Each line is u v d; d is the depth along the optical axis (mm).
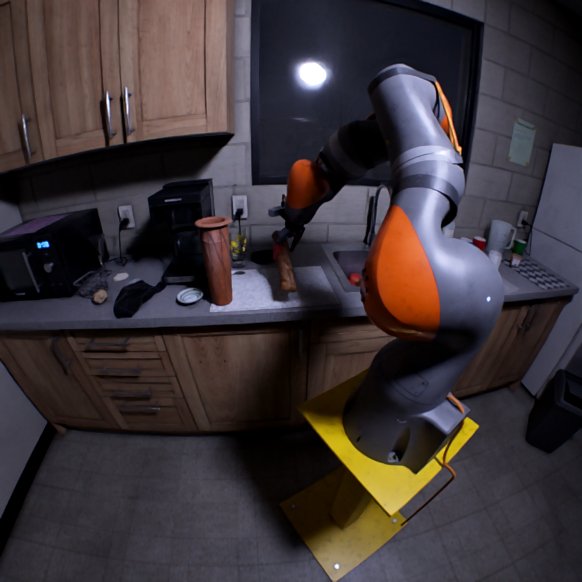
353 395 607
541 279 1194
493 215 1520
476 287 334
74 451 1164
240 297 975
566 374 1235
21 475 881
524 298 1074
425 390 435
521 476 1090
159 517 968
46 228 859
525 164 1355
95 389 1051
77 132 744
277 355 1073
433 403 444
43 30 514
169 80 729
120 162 1098
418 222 374
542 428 1167
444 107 426
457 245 363
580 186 1110
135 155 1100
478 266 341
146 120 784
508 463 1175
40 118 671
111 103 718
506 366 1425
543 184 1440
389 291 367
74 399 1079
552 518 848
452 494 1083
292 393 1193
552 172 1287
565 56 982
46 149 735
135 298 912
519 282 1153
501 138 1262
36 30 505
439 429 425
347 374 1190
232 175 1233
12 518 731
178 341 966
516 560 733
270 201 1325
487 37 954
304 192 768
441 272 341
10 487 791
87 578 651
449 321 348
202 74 740
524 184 1429
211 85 759
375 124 585
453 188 393
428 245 357
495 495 1032
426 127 409
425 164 402
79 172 1072
